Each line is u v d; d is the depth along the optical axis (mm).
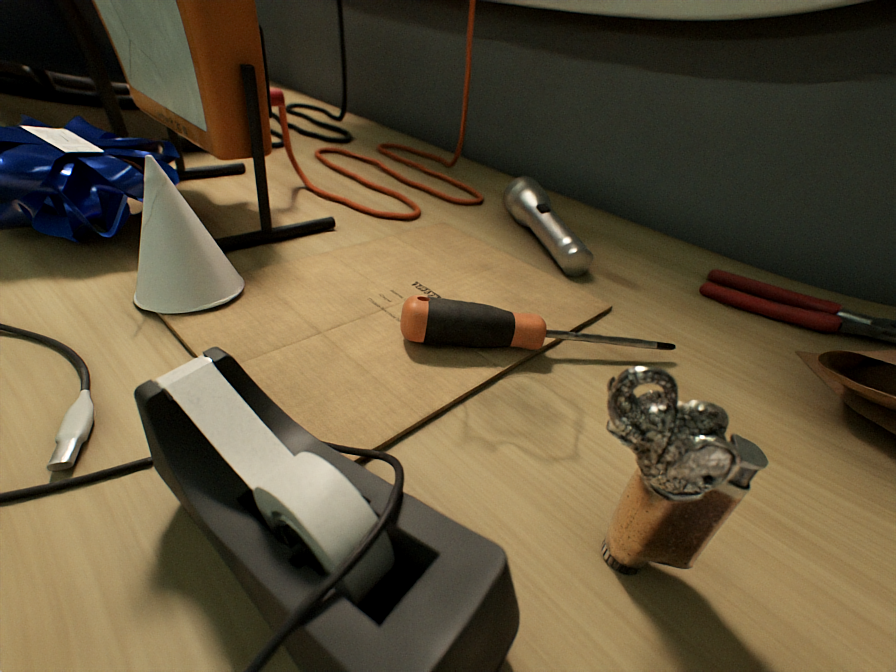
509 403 301
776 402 336
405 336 321
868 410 334
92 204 370
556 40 605
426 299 326
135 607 187
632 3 502
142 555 201
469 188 626
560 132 640
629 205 608
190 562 200
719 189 532
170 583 193
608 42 564
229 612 186
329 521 153
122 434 248
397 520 166
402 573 183
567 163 648
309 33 942
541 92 641
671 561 206
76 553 201
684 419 171
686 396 329
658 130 556
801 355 388
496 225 548
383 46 815
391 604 171
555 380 326
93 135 405
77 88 758
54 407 259
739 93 496
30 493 218
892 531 262
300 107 907
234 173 580
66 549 202
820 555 242
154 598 189
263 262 412
